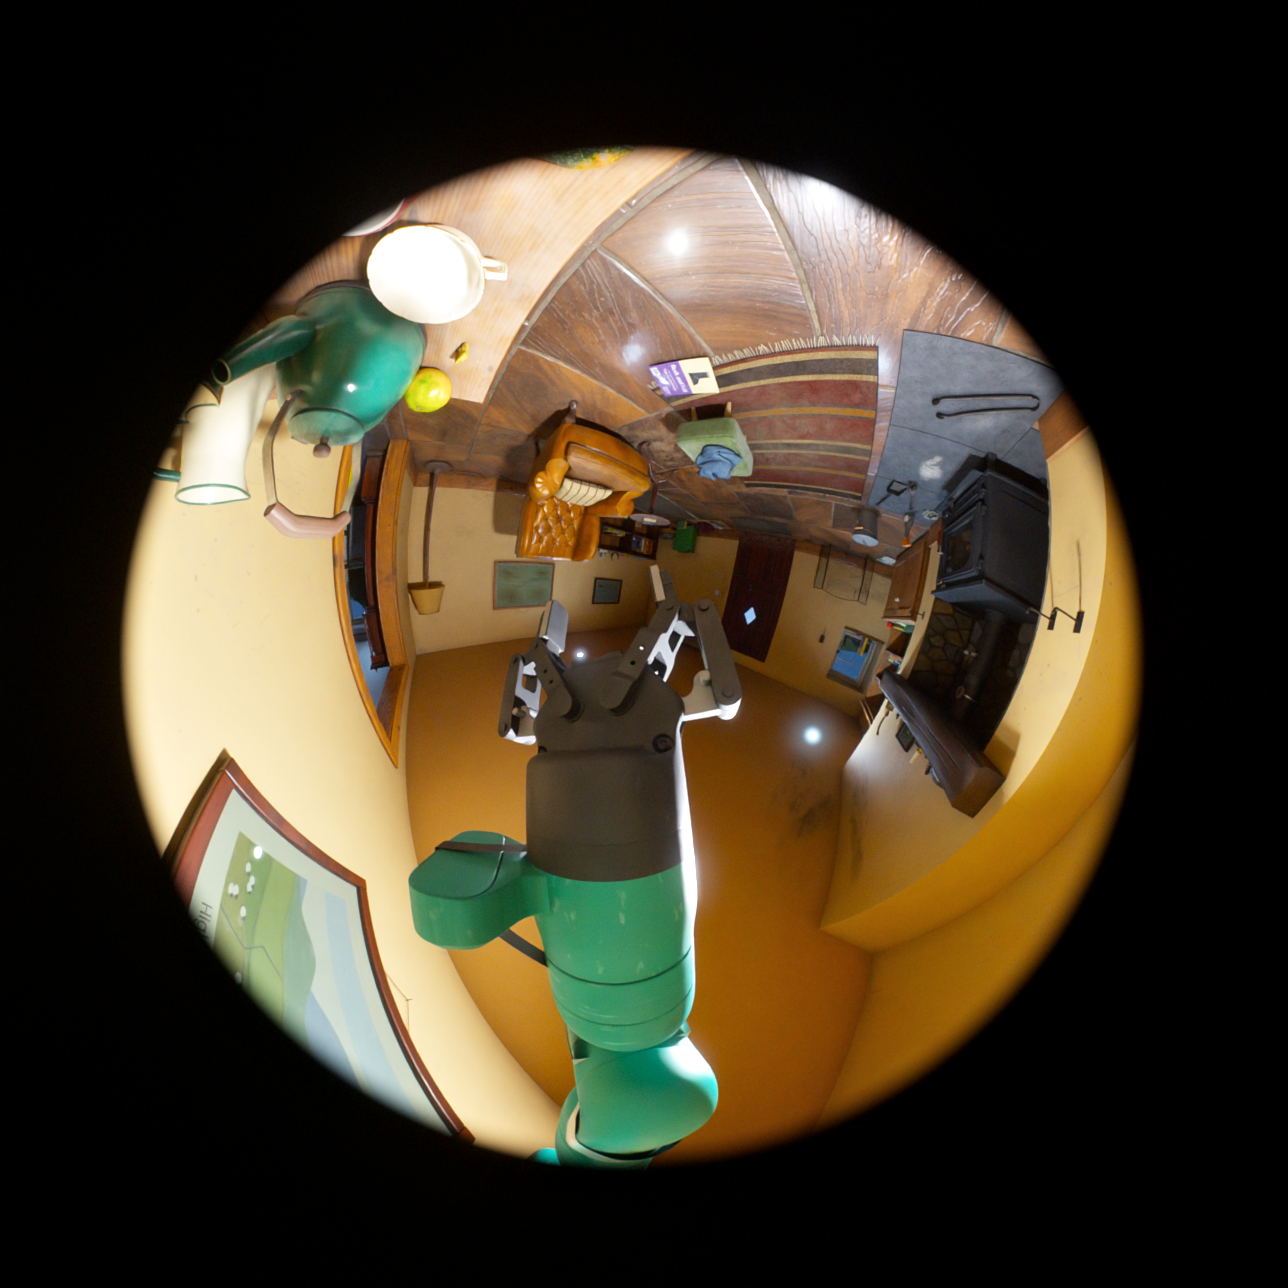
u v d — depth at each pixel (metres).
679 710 0.095
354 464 0.085
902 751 0.633
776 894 0.575
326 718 0.273
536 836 0.061
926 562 0.713
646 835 0.060
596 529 1.741
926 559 0.706
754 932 0.423
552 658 0.133
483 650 2.550
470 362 0.093
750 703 2.385
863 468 0.613
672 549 4.178
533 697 0.146
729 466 0.856
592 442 0.927
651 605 4.816
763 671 3.346
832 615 2.425
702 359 0.387
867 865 0.405
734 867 0.752
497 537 2.328
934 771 0.285
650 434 1.118
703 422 0.711
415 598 1.652
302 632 0.198
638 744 0.091
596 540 1.778
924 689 0.724
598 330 0.285
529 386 0.593
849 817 0.820
